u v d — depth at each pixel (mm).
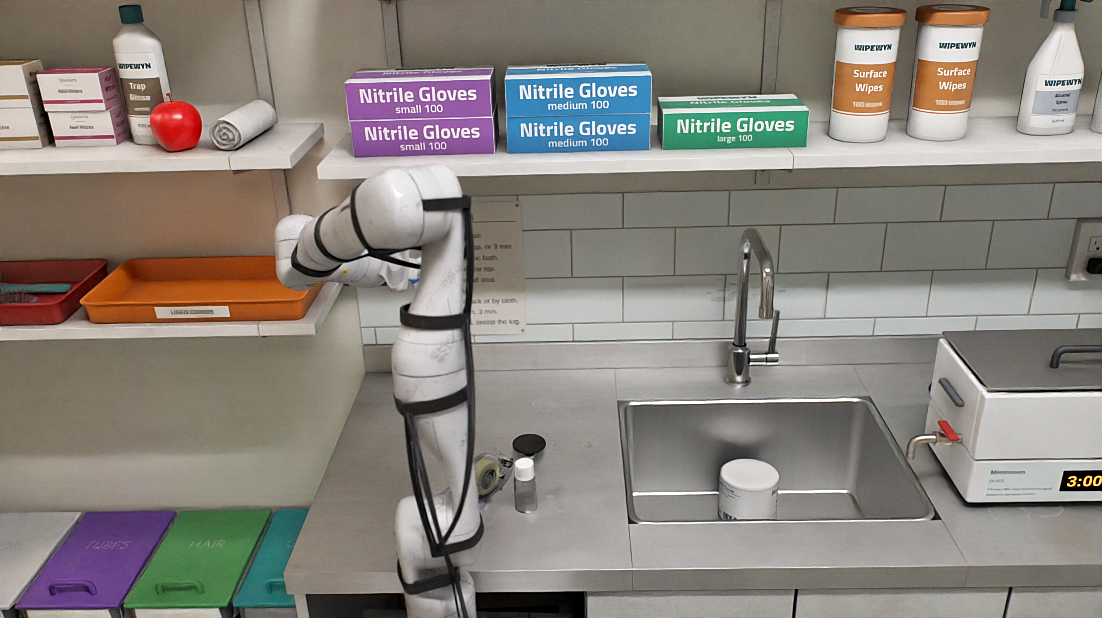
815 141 1566
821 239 1794
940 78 1502
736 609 1388
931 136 1542
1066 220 1770
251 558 1922
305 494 2071
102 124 1583
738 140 1532
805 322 1867
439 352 1096
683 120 1521
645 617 1398
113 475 2060
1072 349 1407
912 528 1420
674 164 1501
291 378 1951
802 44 1653
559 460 1614
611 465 1596
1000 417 1386
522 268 1828
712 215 1779
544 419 1738
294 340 1914
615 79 1496
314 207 1795
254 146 1566
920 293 1837
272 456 2032
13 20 1661
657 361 1901
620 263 1822
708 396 1797
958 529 1414
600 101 1511
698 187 1765
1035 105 1540
